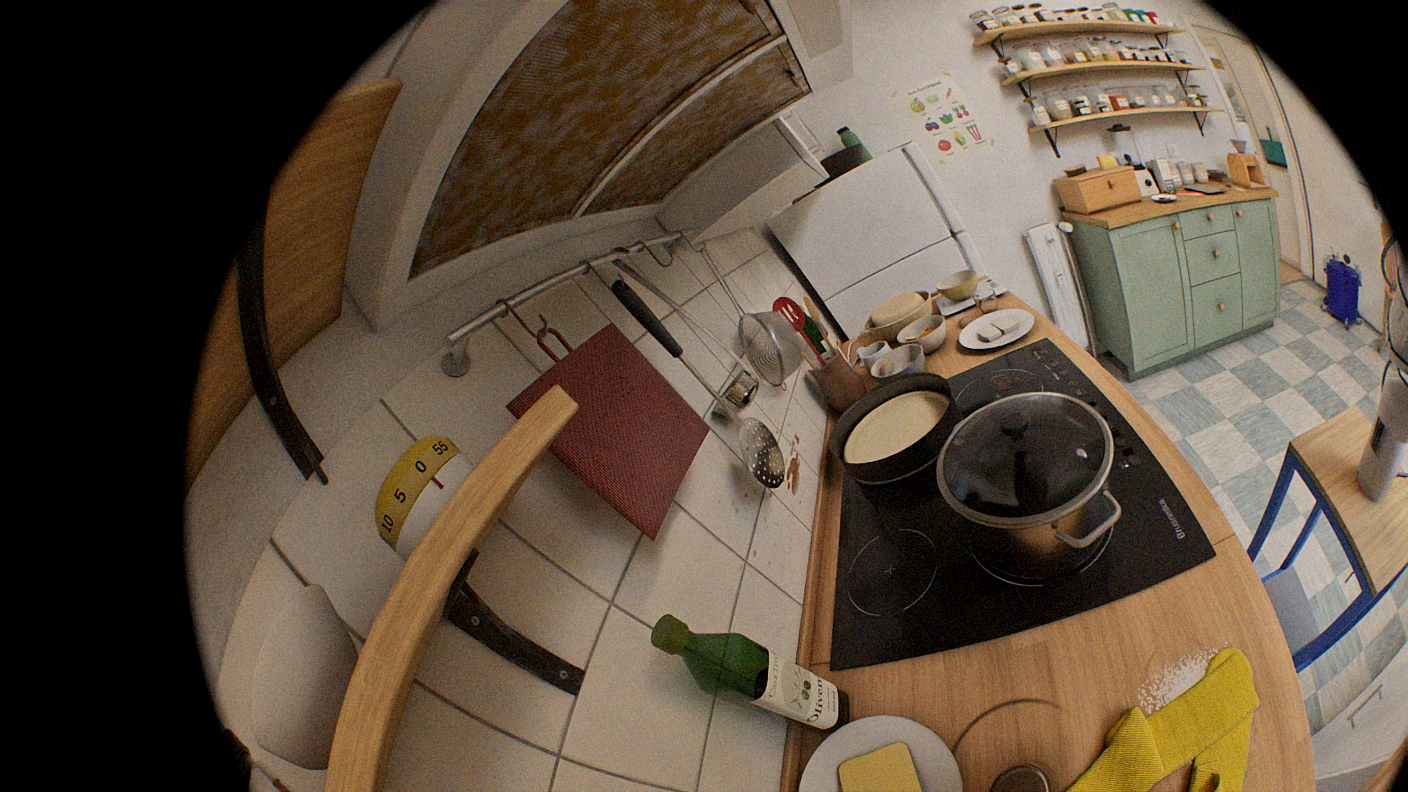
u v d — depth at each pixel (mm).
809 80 297
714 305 641
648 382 339
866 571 560
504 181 149
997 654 369
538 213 242
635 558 346
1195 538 277
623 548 337
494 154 110
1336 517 162
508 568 228
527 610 231
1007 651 364
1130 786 186
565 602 265
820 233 1057
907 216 980
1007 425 346
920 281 1150
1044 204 1183
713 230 625
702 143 366
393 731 71
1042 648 341
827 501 739
